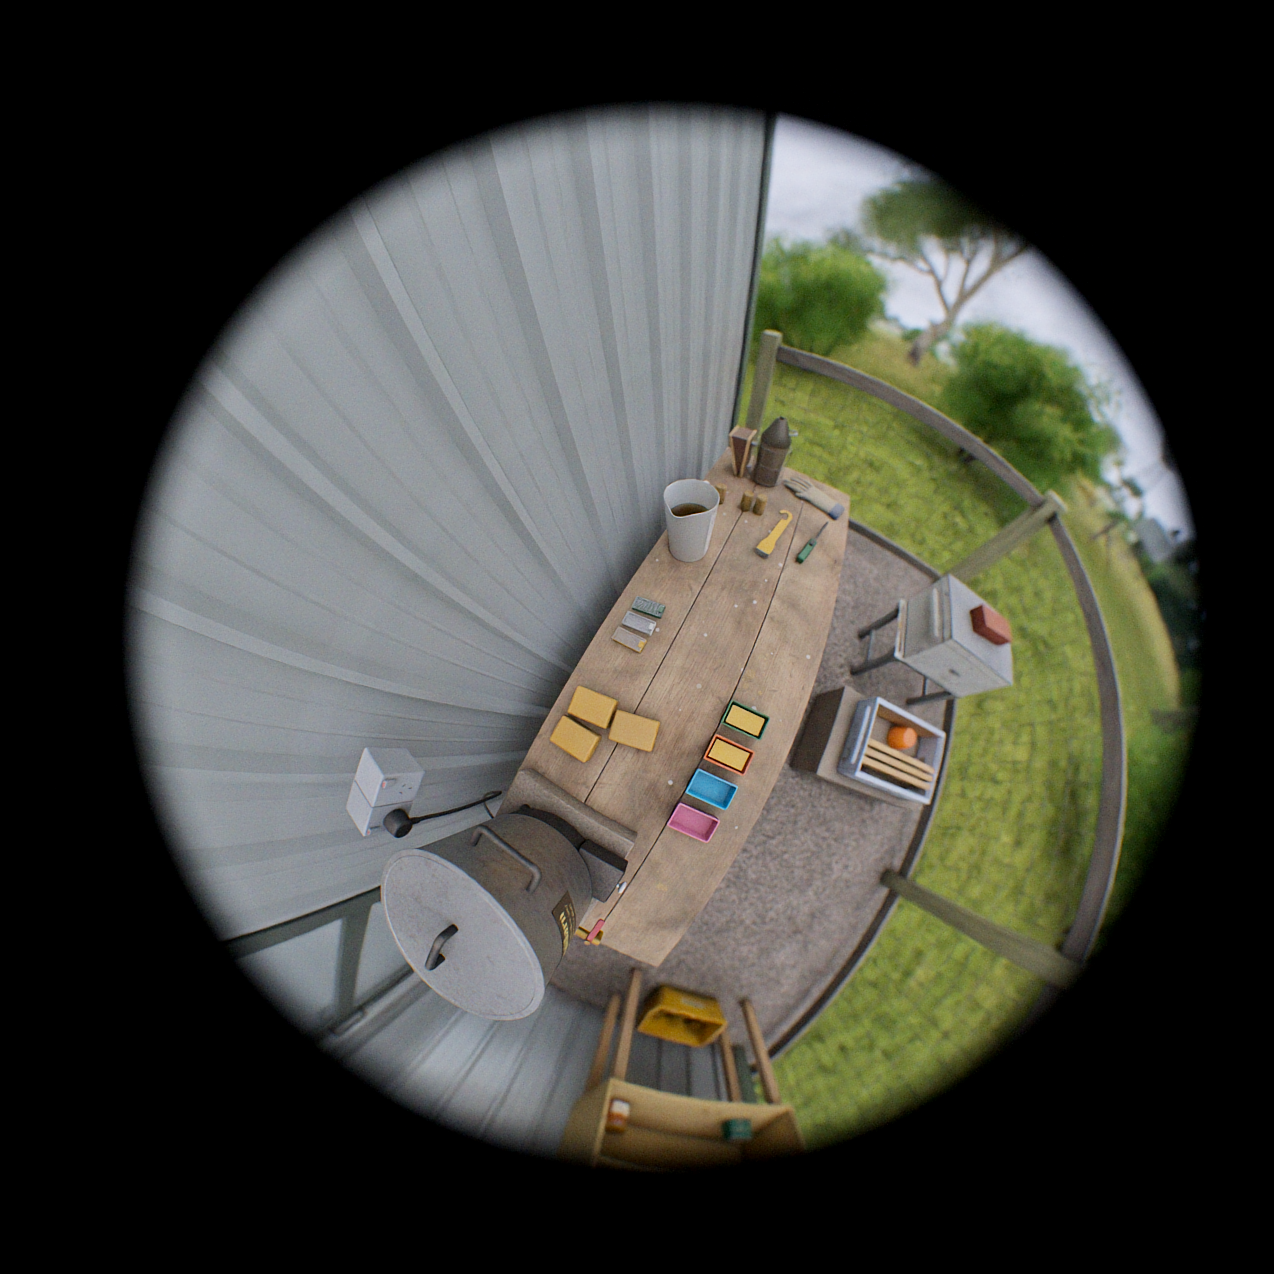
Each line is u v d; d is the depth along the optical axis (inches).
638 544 39.53
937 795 36.45
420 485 9.42
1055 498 17.04
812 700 52.95
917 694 51.21
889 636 57.12
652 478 32.82
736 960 32.09
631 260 8.47
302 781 5.64
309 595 5.93
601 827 17.87
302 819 5.51
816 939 32.14
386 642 11.03
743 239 11.97
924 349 173.73
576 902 10.99
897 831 39.87
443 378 6.55
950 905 17.52
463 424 9.02
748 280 19.61
